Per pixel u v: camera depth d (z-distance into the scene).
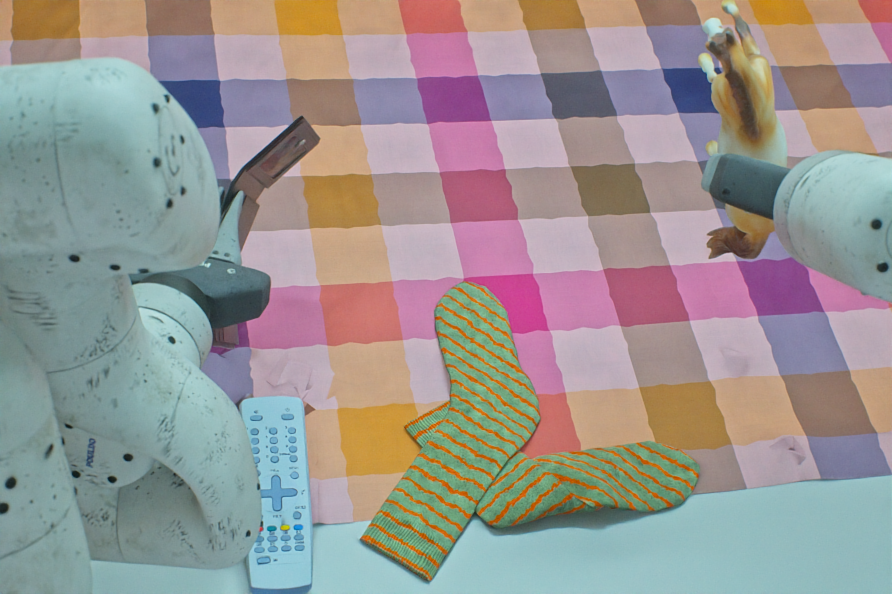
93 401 0.772
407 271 1.327
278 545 1.106
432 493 1.169
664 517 1.193
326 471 1.178
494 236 1.369
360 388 1.236
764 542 1.190
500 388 1.241
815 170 0.795
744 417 1.269
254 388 1.222
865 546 1.200
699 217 1.419
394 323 1.286
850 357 1.328
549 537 1.167
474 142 1.447
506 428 1.212
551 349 1.290
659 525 1.187
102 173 0.565
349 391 1.231
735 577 1.165
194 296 0.938
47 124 0.564
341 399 1.225
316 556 1.129
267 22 1.523
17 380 0.584
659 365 1.294
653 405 1.264
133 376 0.784
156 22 1.501
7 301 0.713
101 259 0.696
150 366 0.797
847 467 1.248
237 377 1.227
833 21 1.647
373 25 1.541
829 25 1.642
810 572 1.177
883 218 0.705
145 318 0.882
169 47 1.479
